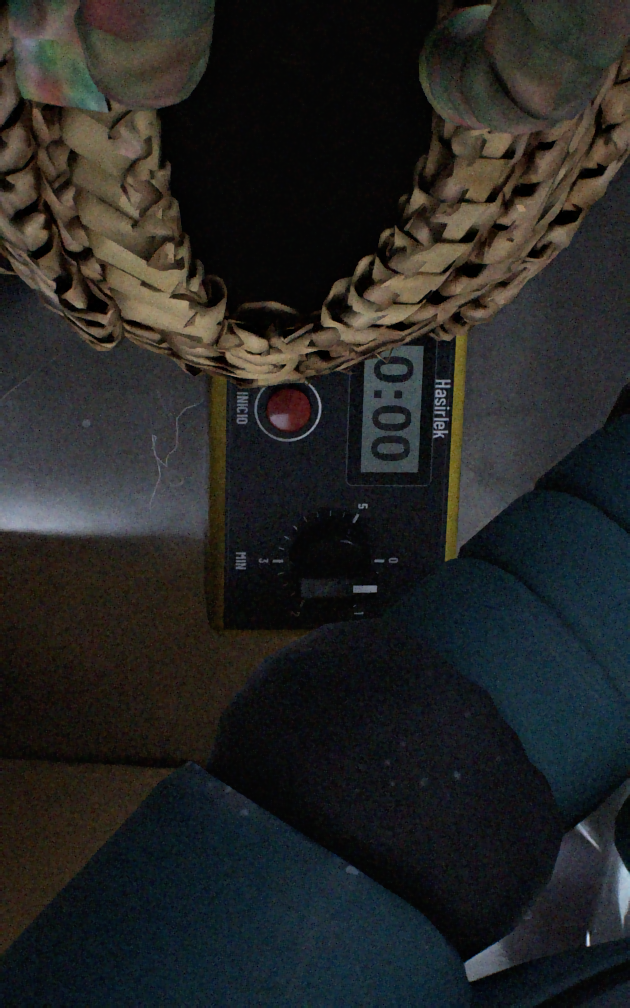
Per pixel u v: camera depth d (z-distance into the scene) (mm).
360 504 529
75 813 533
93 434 539
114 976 90
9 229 324
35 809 533
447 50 245
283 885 92
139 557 552
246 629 538
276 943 90
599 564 101
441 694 97
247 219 473
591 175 337
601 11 194
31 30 270
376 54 487
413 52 484
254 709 100
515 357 546
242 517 527
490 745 97
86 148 282
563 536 102
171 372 536
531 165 302
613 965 97
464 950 99
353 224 464
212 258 459
